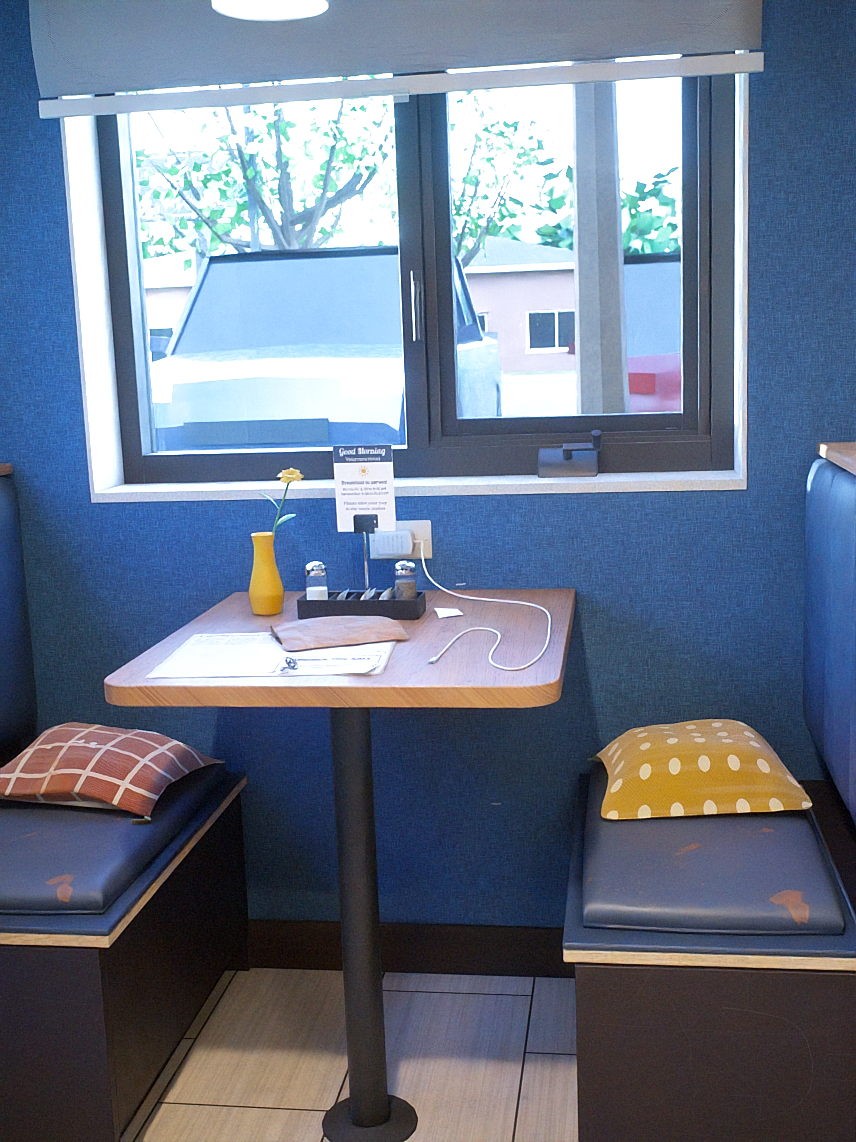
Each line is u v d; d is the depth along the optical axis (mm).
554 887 2442
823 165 2154
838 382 2212
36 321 2390
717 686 2332
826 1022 1682
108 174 2474
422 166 2396
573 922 1776
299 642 1930
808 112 2143
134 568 2447
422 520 2353
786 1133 1717
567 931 1750
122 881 1922
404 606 2108
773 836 1934
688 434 2414
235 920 2451
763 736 2336
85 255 2401
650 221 2361
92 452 2423
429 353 2455
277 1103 2086
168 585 2444
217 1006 2404
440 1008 2367
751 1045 1702
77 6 2223
